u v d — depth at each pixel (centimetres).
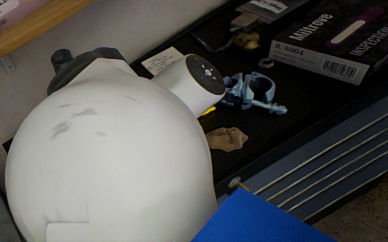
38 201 13.9
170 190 12.8
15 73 95.9
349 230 141.3
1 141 108.6
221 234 10.7
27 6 71.0
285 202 92.1
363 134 89.5
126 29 105.4
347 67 80.5
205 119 86.5
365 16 85.4
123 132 13.0
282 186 86.6
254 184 80.5
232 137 78.9
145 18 106.4
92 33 100.2
